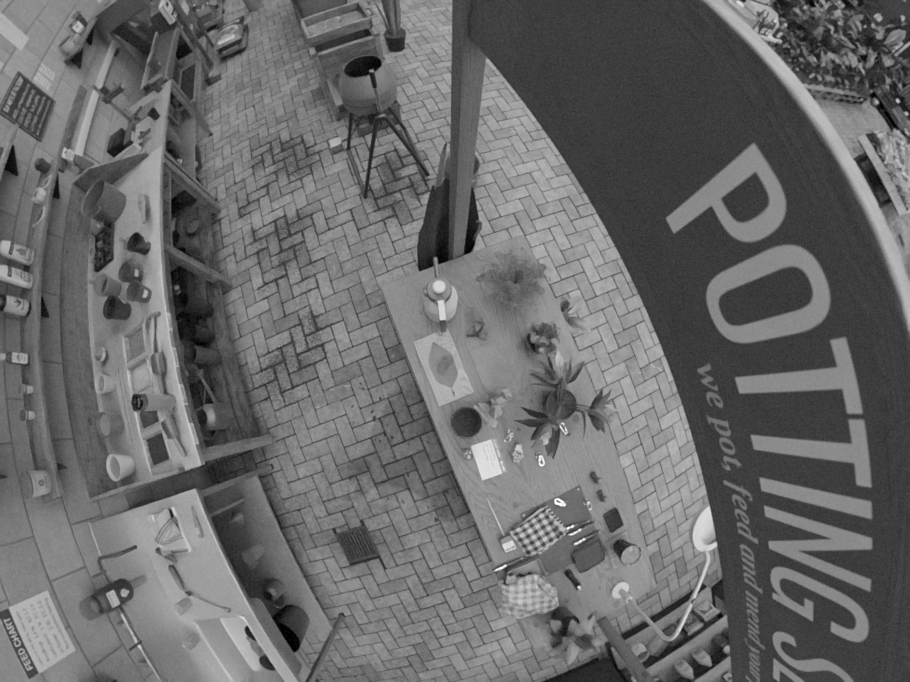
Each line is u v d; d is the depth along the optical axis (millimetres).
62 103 1107
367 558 2057
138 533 1234
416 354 1321
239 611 1200
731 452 257
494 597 2015
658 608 1968
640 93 204
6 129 710
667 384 2222
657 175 237
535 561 1203
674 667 1407
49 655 444
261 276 2322
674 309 290
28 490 662
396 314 1342
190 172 2124
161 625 1038
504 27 311
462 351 1323
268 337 2259
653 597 1985
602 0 171
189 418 1332
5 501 584
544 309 1347
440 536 2081
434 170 2442
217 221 2396
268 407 2192
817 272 129
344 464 2146
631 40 176
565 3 206
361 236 2362
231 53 2687
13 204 833
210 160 2493
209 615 1187
